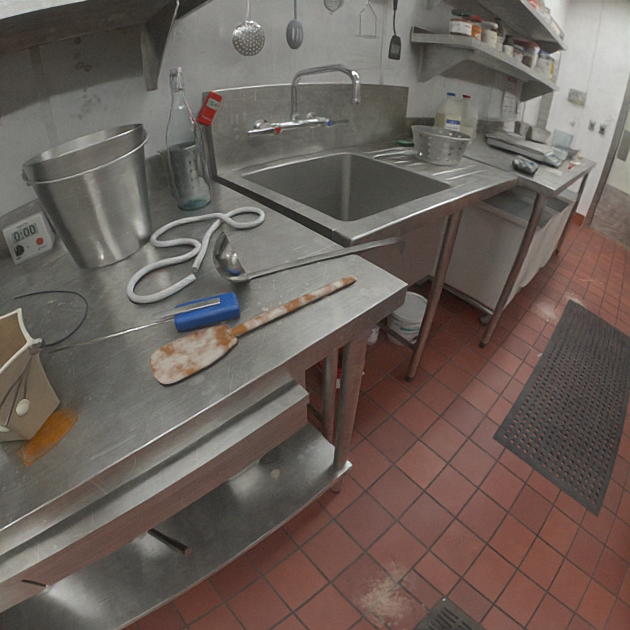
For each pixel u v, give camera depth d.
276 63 0.832
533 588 0.749
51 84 0.472
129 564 0.643
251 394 0.348
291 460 0.928
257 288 0.458
